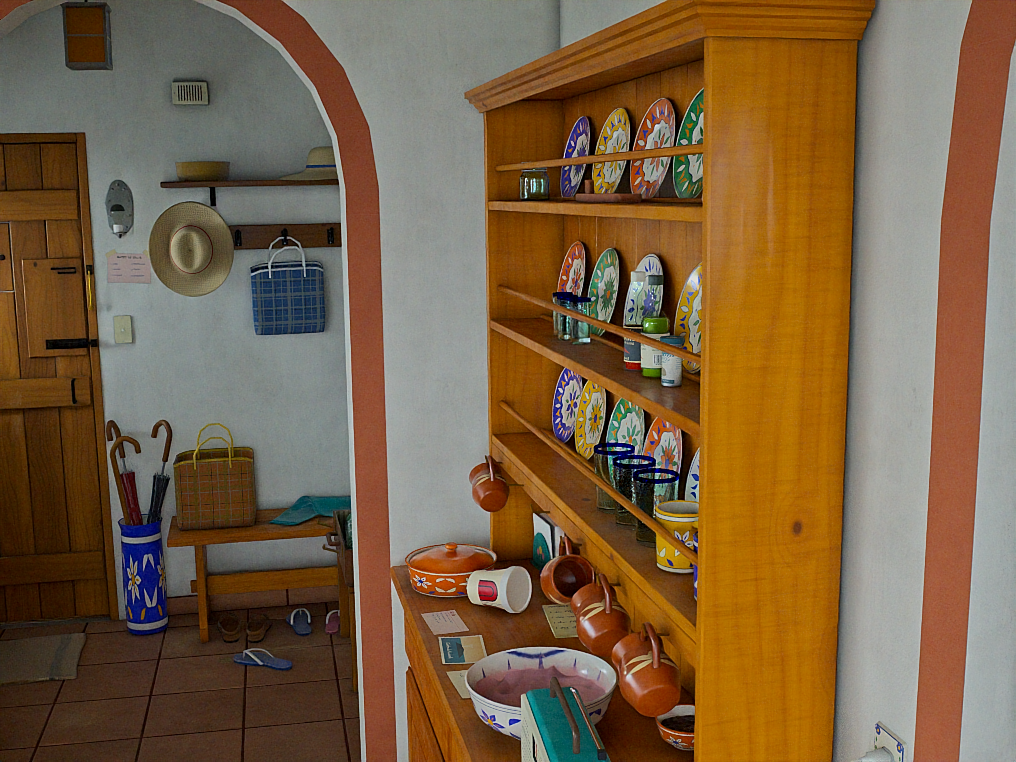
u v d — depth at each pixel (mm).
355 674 4148
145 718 3969
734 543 1496
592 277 2472
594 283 2463
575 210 2000
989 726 1303
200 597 4607
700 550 1497
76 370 4723
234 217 4752
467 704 2058
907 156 1350
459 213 2790
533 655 2071
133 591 4690
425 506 2885
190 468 4597
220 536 4565
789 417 1485
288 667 4366
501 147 2695
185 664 4425
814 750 1572
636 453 2258
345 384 4960
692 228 1965
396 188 2748
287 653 4525
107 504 4814
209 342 4808
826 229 1456
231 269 4782
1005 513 1263
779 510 1503
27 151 4552
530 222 2738
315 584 4847
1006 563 1273
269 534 4604
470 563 2626
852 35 1414
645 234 2197
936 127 1289
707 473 1472
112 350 4727
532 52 2768
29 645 4597
